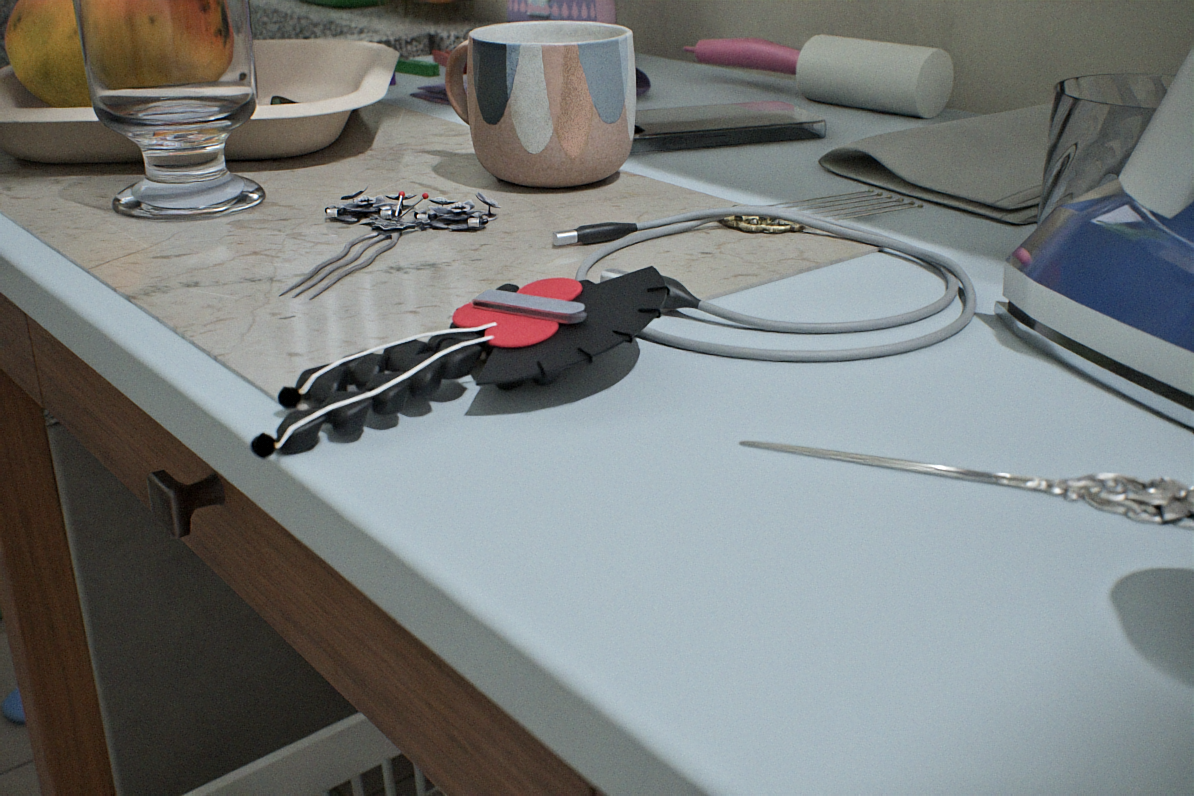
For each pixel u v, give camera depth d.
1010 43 0.899
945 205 0.680
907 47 0.879
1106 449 0.412
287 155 0.772
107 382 0.657
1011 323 0.506
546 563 0.349
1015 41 0.896
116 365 0.520
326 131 0.772
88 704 1.057
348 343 0.496
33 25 0.789
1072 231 0.475
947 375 0.468
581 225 0.643
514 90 0.672
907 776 0.270
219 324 0.516
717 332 0.510
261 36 1.512
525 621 0.324
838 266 0.587
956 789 0.266
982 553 0.353
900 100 0.876
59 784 1.063
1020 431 0.424
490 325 0.462
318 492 0.393
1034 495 0.384
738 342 0.500
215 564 0.596
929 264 0.588
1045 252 0.487
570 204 0.680
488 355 0.464
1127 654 0.310
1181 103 0.425
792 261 0.587
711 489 0.388
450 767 0.450
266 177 0.736
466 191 0.705
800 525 0.368
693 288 0.553
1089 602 0.330
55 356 0.723
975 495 0.384
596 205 0.677
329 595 0.497
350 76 0.950
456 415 0.439
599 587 0.338
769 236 0.623
